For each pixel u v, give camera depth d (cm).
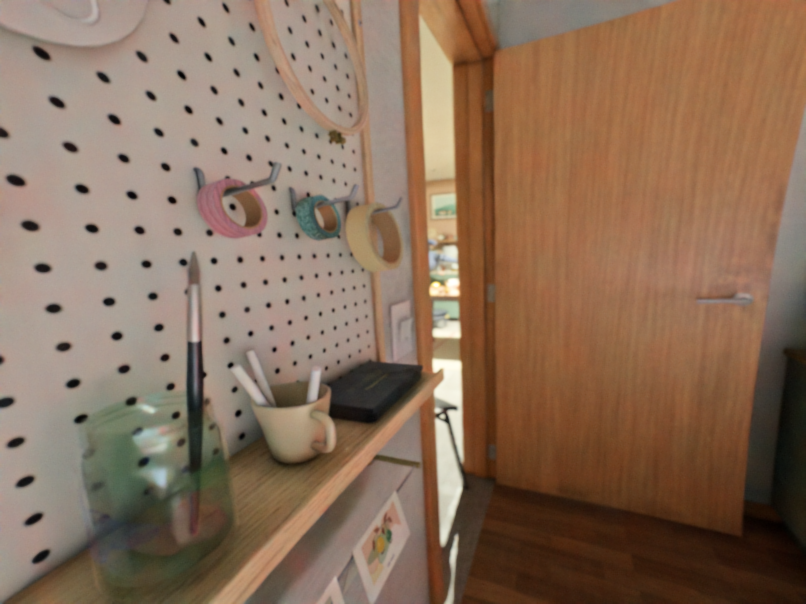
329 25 41.0
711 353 127.7
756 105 111.5
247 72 30.9
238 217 30.3
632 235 128.9
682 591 117.7
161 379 24.9
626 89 121.4
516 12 141.9
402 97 64.9
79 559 20.9
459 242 156.6
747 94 111.7
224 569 19.6
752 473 145.0
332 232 35.6
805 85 107.5
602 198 129.9
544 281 142.8
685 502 140.9
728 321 124.1
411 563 75.6
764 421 139.9
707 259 122.6
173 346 25.6
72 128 20.4
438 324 498.8
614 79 122.0
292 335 36.8
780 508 138.0
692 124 117.2
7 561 18.9
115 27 19.9
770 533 139.7
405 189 67.3
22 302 18.7
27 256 18.8
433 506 82.9
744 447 130.2
